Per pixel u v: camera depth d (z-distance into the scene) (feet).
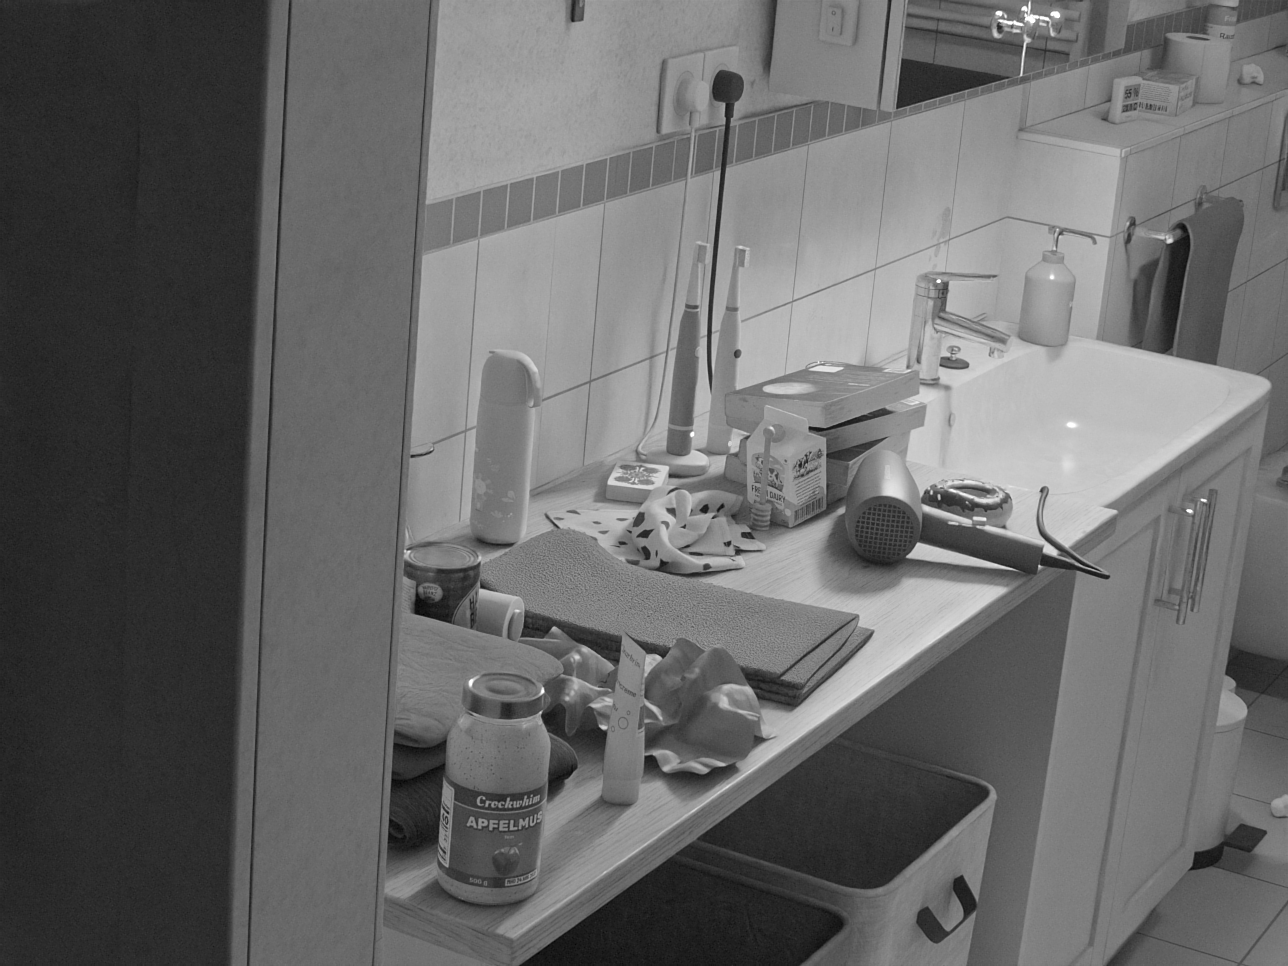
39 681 4.321
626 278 9.748
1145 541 11.173
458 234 8.676
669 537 8.949
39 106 4.048
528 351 9.243
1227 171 14.331
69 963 4.439
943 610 8.682
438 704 6.861
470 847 6.407
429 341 8.667
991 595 8.855
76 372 4.130
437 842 6.770
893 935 9.363
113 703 4.250
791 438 9.271
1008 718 10.154
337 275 4.027
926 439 11.587
